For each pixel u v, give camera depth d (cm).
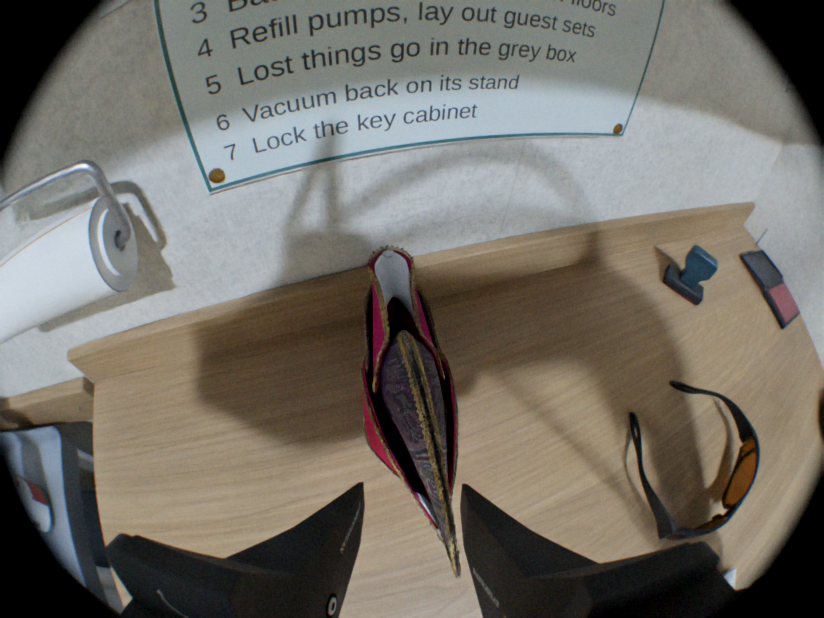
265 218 21.5
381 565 20.5
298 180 20.2
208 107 14.1
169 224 18.8
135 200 16.4
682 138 25.9
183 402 26.0
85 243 11.8
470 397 27.9
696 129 25.1
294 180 20.1
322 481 23.8
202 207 19.0
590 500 23.1
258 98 14.9
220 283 24.5
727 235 42.5
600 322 32.2
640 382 28.8
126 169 14.6
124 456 22.5
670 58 17.9
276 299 26.3
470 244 30.1
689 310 33.6
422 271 29.1
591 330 31.7
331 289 27.4
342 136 18.5
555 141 23.3
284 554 6.2
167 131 14.2
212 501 21.9
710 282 36.3
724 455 24.1
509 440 26.0
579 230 31.9
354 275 27.7
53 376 24.0
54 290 11.8
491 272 32.4
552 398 28.0
